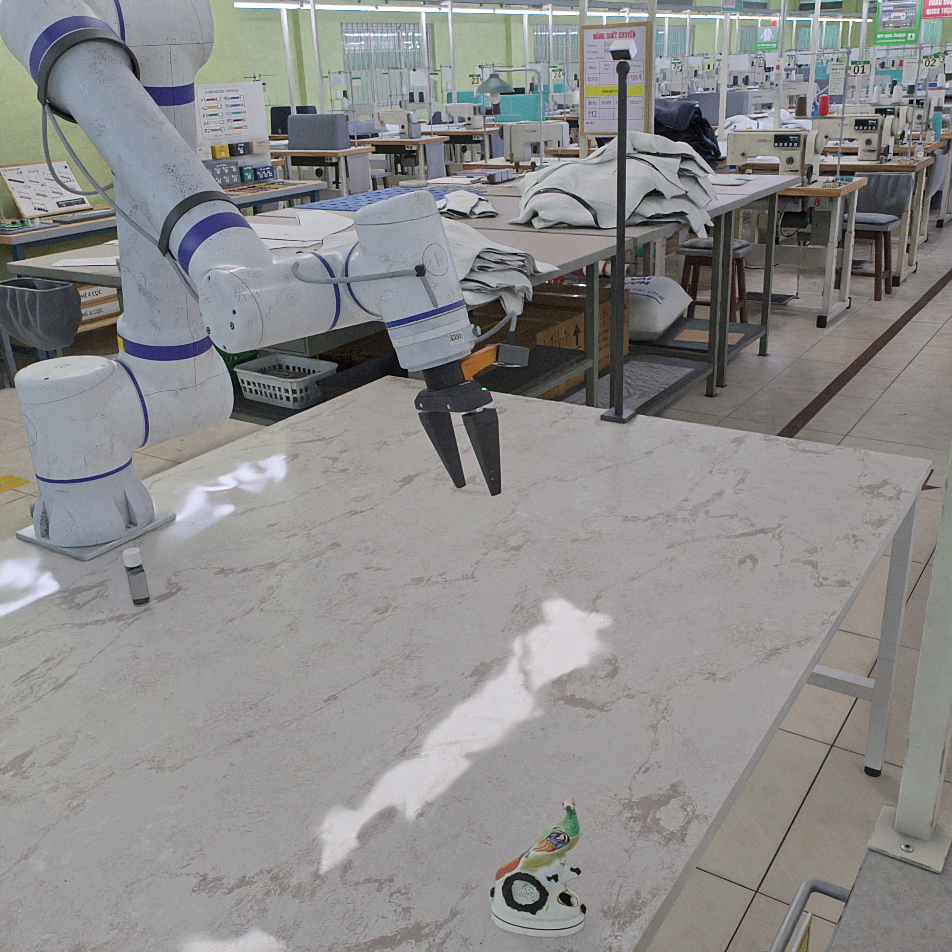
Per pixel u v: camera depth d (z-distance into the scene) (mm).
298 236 3674
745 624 1382
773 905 1834
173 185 1213
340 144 9307
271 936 918
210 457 2073
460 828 1037
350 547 1656
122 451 1697
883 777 2142
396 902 949
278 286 1162
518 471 1931
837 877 1890
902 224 6358
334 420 2258
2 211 5140
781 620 1387
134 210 1565
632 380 4293
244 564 1615
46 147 1401
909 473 1842
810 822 2027
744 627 1375
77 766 1157
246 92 6597
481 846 1012
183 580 1573
